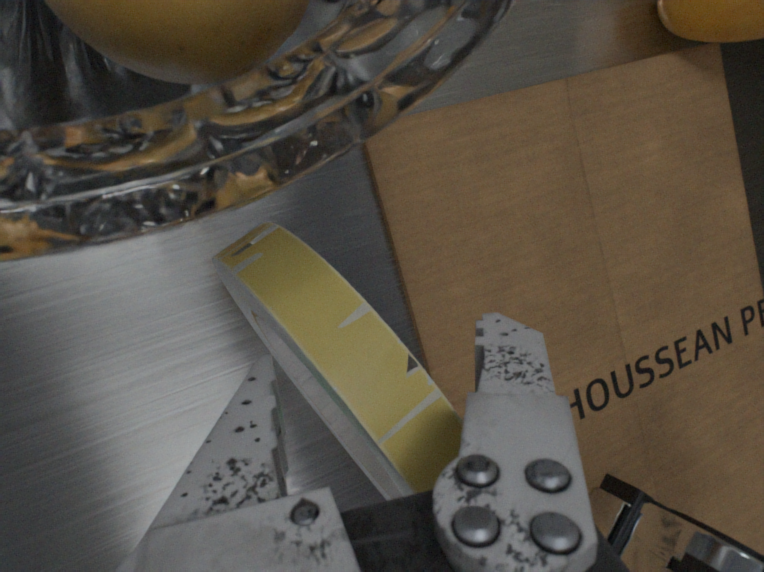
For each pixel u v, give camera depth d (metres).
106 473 0.207
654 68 0.291
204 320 0.217
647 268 0.295
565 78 0.270
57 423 0.200
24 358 0.195
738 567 0.228
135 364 0.209
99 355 0.204
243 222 0.221
